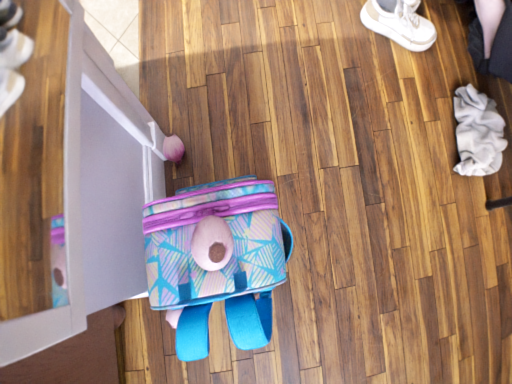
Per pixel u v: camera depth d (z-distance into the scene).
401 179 0.881
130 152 0.663
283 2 0.963
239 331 0.441
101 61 0.532
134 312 0.828
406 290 0.836
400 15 0.858
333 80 0.924
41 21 0.216
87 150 0.469
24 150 0.193
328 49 0.938
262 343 0.463
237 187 0.470
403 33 0.898
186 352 0.444
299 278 0.842
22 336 0.167
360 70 0.929
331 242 0.855
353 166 0.887
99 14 0.961
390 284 0.839
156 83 0.923
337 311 0.829
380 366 0.807
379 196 0.874
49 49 0.229
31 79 0.204
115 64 0.933
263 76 0.925
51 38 0.232
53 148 0.230
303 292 0.837
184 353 0.445
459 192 0.875
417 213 0.867
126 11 0.961
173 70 0.929
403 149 0.894
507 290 0.831
